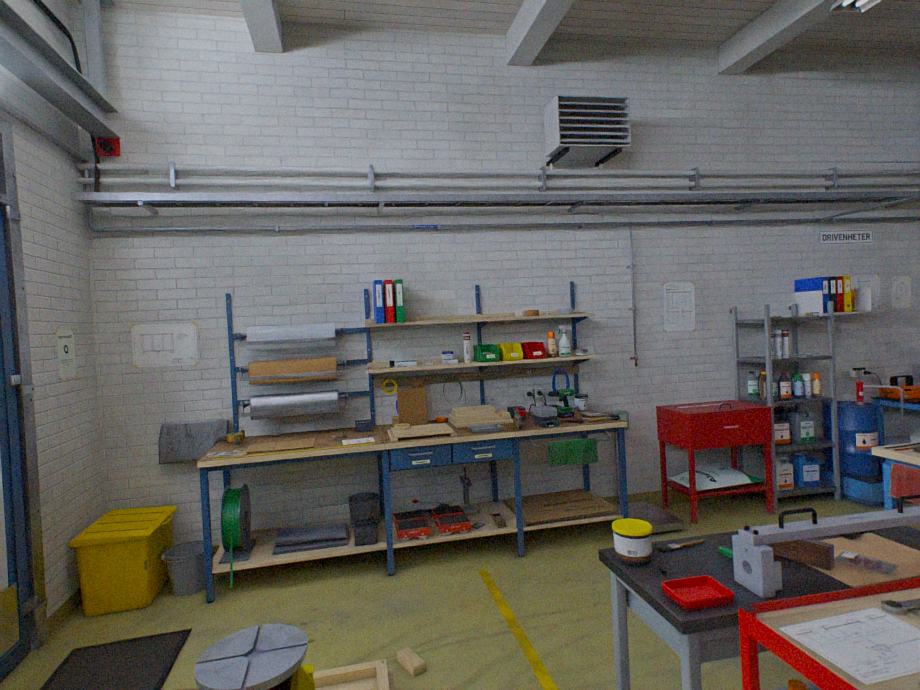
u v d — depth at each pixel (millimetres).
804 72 5005
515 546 3999
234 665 1705
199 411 4004
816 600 1430
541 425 3837
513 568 3645
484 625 2980
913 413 5312
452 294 4375
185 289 3971
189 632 3064
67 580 3351
